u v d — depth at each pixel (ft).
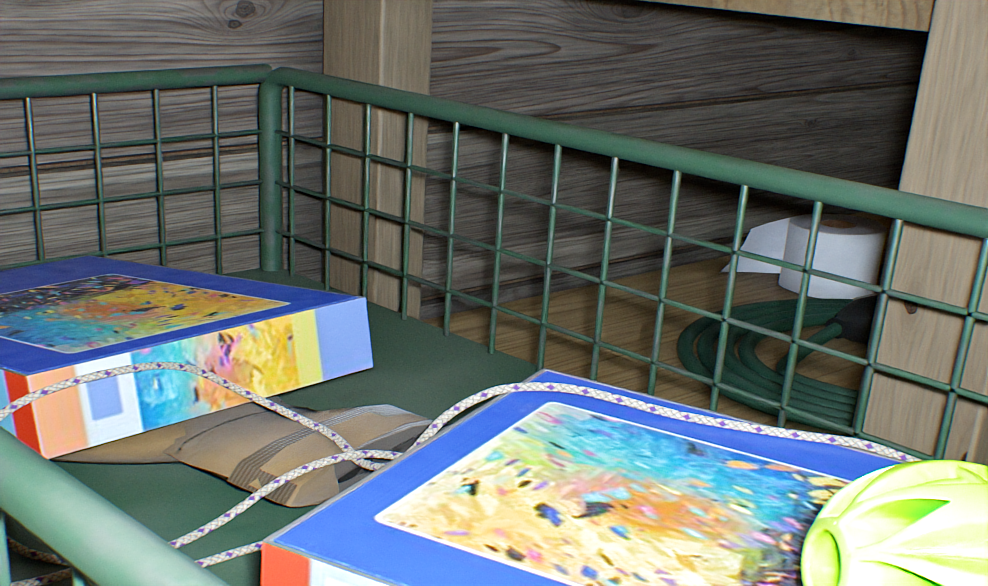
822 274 2.071
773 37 4.484
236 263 3.415
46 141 2.965
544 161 3.998
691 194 4.507
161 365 1.972
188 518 1.956
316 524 1.406
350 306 2.247
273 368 2.151
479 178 3.852
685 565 1.381
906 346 2.263
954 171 2.120
